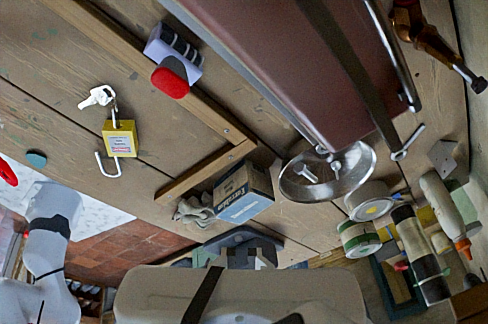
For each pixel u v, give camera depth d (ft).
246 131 1.202
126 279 0.690
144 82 0.971
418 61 0.999
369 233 1.844
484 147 1.319
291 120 0.615
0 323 1.397
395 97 0.549
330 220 1.969
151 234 7.871
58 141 1.125
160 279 0.713
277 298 0.651
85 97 0.979
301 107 0.549
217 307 0.633
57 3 0.664
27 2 0.673
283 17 0.405
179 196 1.532
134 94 1.004
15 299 1.541
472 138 1.454
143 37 0.840
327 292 0.661
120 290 0.642
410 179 1.686
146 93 1.008
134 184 1.412
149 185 1.431
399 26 0.773
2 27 0.708
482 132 1.250
